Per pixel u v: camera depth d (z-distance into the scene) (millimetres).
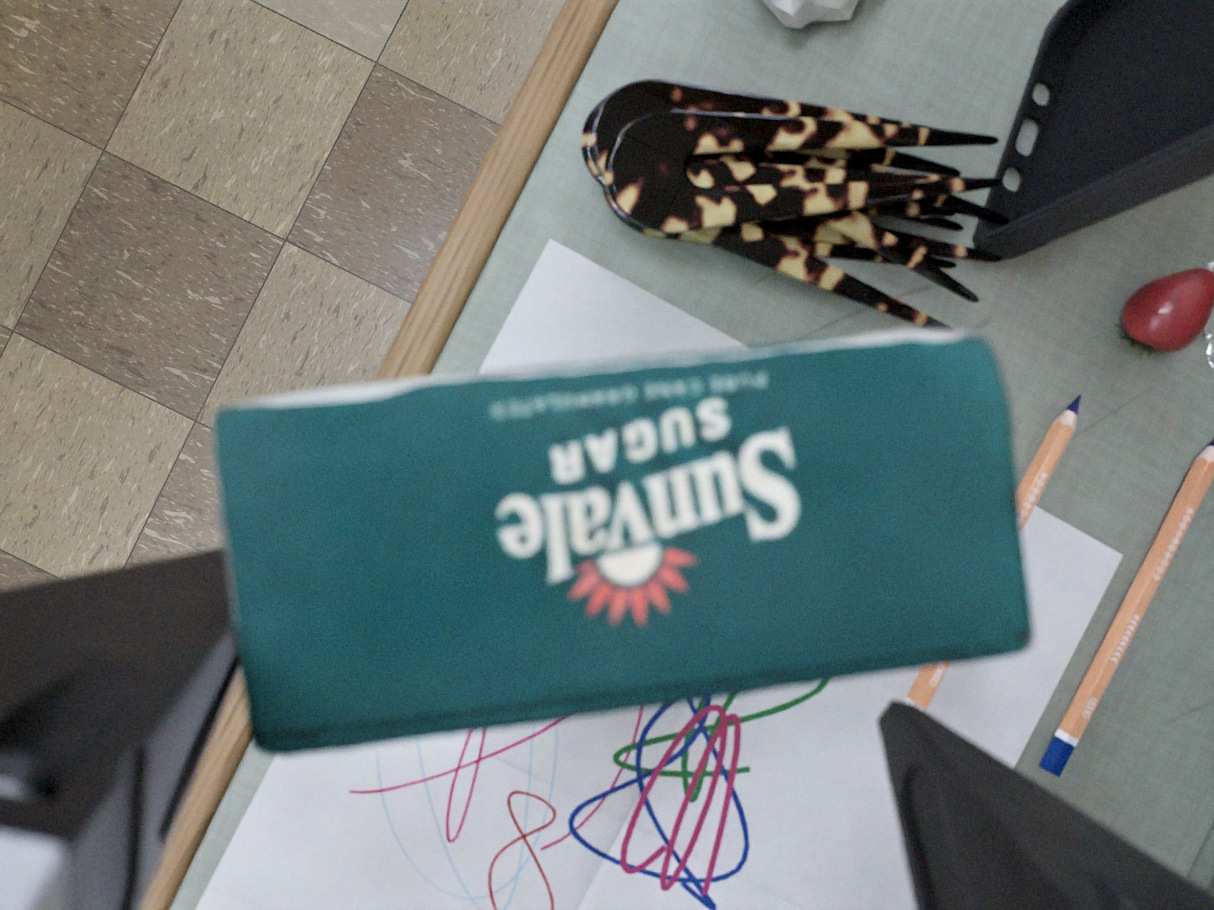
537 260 272
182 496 1004
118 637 86
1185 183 193
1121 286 285
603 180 261
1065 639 285
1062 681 286
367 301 1014
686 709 277
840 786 280
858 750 281
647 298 274
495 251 271
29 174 986
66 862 59
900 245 261
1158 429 287
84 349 994
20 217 986
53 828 60
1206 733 290
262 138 1003
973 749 128
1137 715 288
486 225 270
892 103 279
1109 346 285
